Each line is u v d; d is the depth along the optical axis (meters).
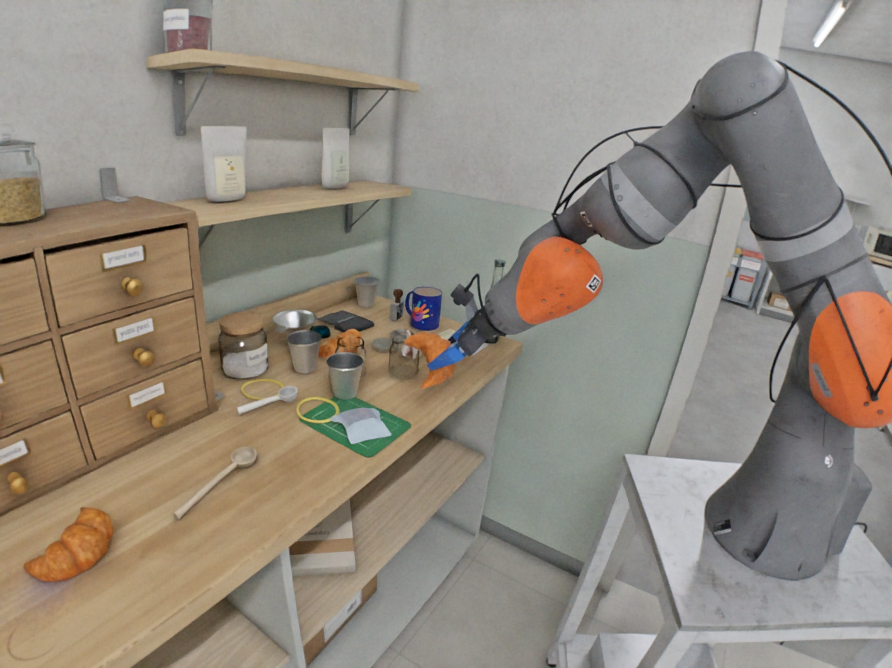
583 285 0.743
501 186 1.324
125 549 0.557
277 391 0.962
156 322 0.718
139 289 0.648
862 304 0.526
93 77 0.704
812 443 0.651
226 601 0.904
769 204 0.561
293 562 0.996
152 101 0.813
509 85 1.223
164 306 0.724
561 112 1.173
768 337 3.937
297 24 1.029
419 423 0.908
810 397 0.675
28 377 0.559
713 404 2.768
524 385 1.472
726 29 0.910
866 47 3.288
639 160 0.643
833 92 3.873
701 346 1.141
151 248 0.677
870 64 3.608
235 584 0.568
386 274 1.634
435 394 1.011
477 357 1.189
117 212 0.687
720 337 3.826
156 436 0.771
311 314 1.174
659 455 1.282
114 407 0.688
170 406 0.780
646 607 1.452
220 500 0.669
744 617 0.597
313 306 1.346
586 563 1.091
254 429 0.838
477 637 1.336
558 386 1.408
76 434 0.639
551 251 0.756
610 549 1.034
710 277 1.085
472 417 1.445
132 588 0.506
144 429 0.745
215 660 0.778
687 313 1.148
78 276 0.591
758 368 3.308
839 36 3.225
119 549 0.554
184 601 0.505
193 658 0.772
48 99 0.653
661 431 1.261
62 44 0.641
